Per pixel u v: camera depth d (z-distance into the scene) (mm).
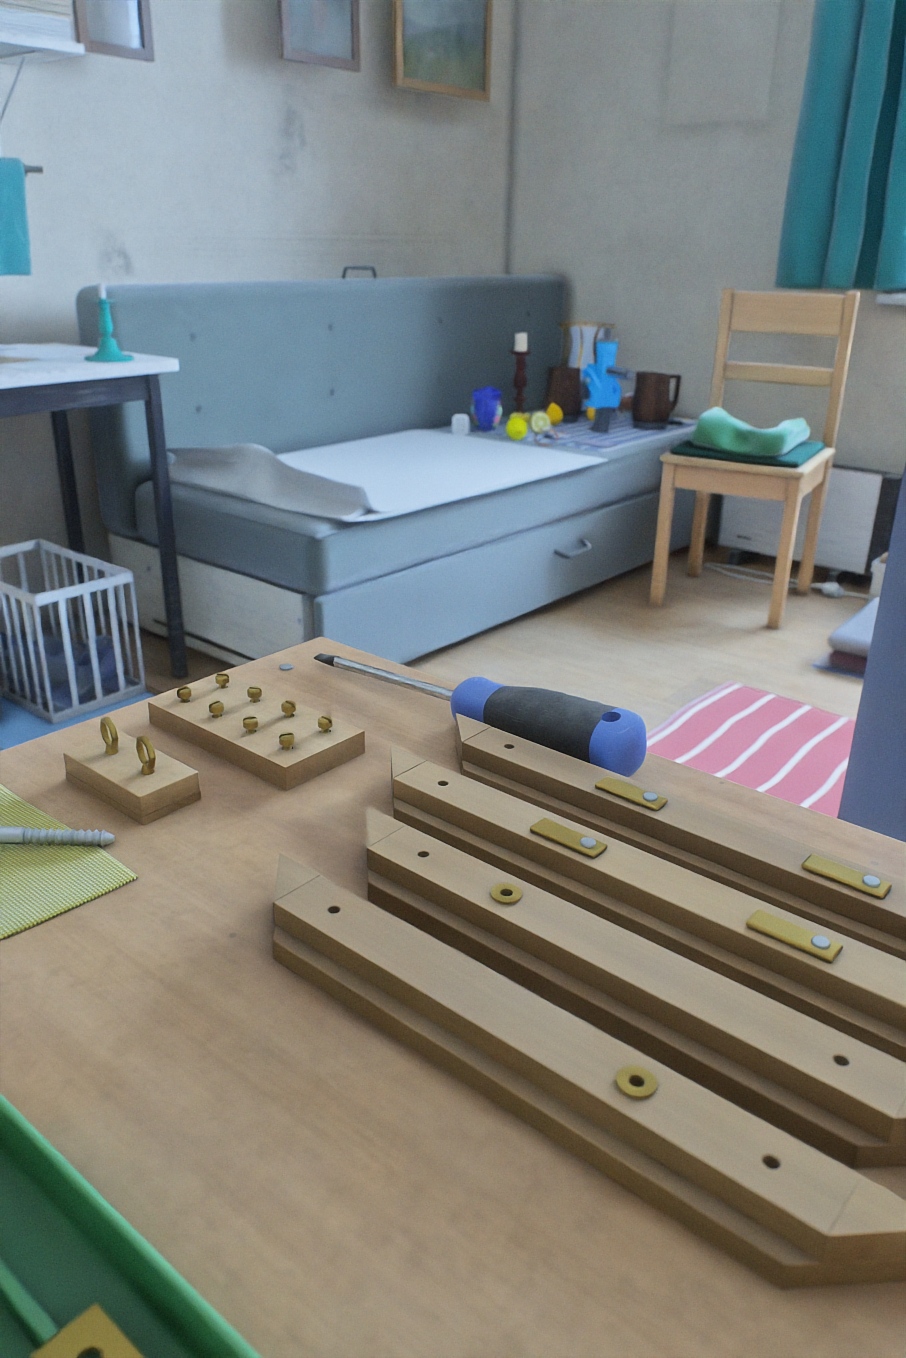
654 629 2872
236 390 2750
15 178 2254
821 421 3331
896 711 914
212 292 2622
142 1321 231
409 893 375
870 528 3160
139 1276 233
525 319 3611
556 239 3762
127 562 2719
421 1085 301
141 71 2635
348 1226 258
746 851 387
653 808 412
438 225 3595
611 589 3196
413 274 3567
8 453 2638
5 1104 267
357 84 3166
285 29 2760
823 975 325
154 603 2692
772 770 2103
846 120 2884
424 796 425
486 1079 294
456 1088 300
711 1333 234
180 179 2799
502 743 466
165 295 2521
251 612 2425
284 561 2241
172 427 2629
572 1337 233
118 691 2400
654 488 3223
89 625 2282
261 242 3054
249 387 2780
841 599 3139
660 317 3587
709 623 2924
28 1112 290
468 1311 238
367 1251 252
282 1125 287
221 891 389
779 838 395
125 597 2779
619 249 3613
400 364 3197
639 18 3331
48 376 2012
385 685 570
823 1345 232
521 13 3592
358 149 3237
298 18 2793
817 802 1985
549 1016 303
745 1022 302
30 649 2246
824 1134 279
